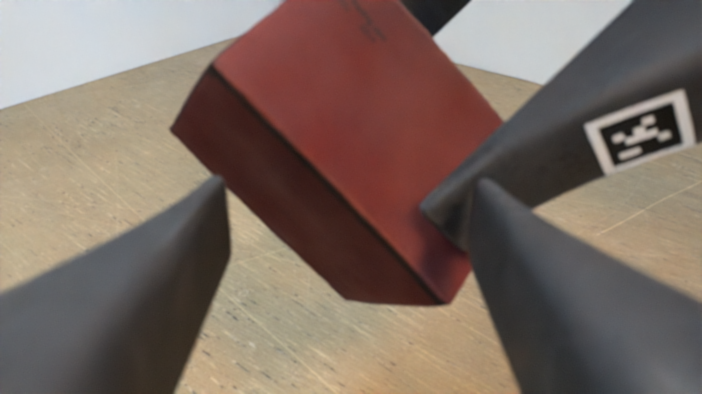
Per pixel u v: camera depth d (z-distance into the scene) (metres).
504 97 0.686
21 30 0.634
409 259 0.120
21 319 0.056
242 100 0.111
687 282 0.395
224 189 0.103
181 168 0.530
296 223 0.143
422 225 0.124
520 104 0.667
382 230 0.118
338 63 0.121
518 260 0.077
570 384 0.058
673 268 0.409
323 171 0.114
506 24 0.718
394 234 0.119
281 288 0.388
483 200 0.098
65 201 0.480
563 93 0.103
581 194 0.495
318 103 0.117
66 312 0.057
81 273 0.066
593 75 0.100
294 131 0.113
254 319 0.362
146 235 0.077
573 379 0.058
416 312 0.369
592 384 0.054
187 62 0.789
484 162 0.108
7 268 0.404
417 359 0.335
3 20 0.615
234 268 0.406
